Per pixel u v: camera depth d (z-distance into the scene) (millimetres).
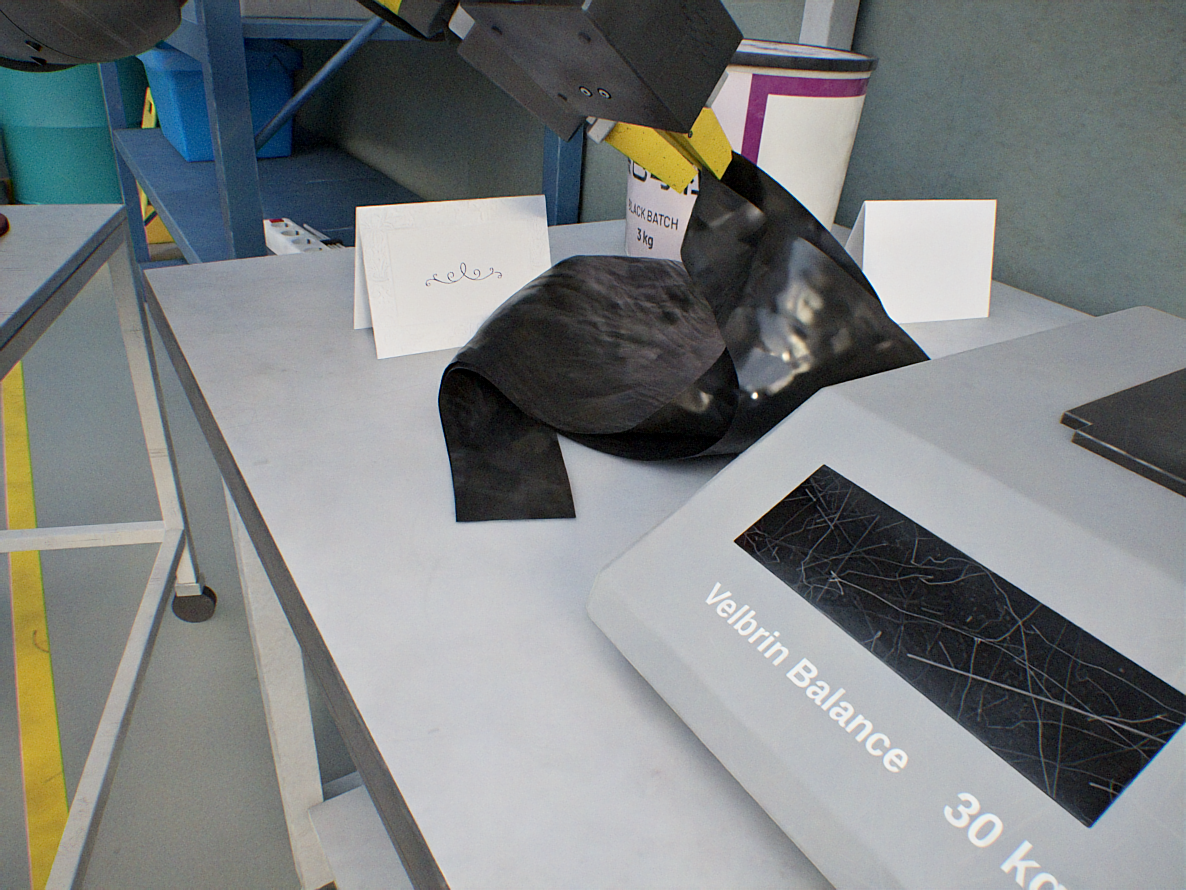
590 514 401
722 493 301
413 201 1890
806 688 240
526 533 384
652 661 271
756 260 441
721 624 265
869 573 258
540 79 438
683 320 615
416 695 295
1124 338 393
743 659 254
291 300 620
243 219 1108
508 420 474
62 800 1119
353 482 411
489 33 415
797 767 226
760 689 245
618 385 519
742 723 241
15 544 1291
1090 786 198
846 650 244
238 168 1076
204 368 511
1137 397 319
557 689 302
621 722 291
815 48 748
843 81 639
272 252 1507
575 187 1363
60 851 845
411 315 544
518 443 452
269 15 1151
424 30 529
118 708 1014
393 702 291
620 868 242
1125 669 213
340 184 1990
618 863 244
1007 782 205
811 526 277
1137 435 290
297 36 1090
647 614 277
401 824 261
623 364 541
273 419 461
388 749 274
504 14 383
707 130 465
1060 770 202
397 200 1889
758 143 645
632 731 287
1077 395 329
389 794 266
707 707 252
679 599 276
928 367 343
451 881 235
